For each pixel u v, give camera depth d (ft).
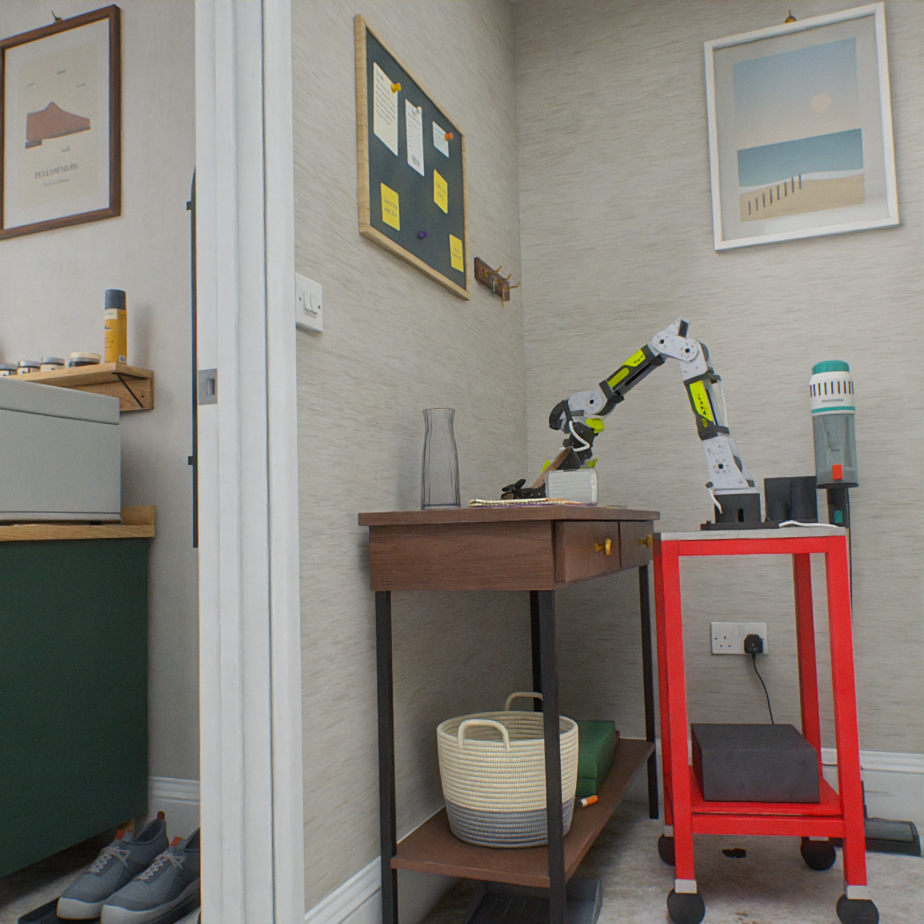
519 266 8.587
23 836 5.895
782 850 6.592
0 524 7.066
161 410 7.314
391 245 5.709
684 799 5.408
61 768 6.222
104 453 6.791
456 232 6.889
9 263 8.064
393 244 5.739
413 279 6.154
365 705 5.160
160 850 6.336
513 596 7.858
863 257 7.490
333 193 5.132
